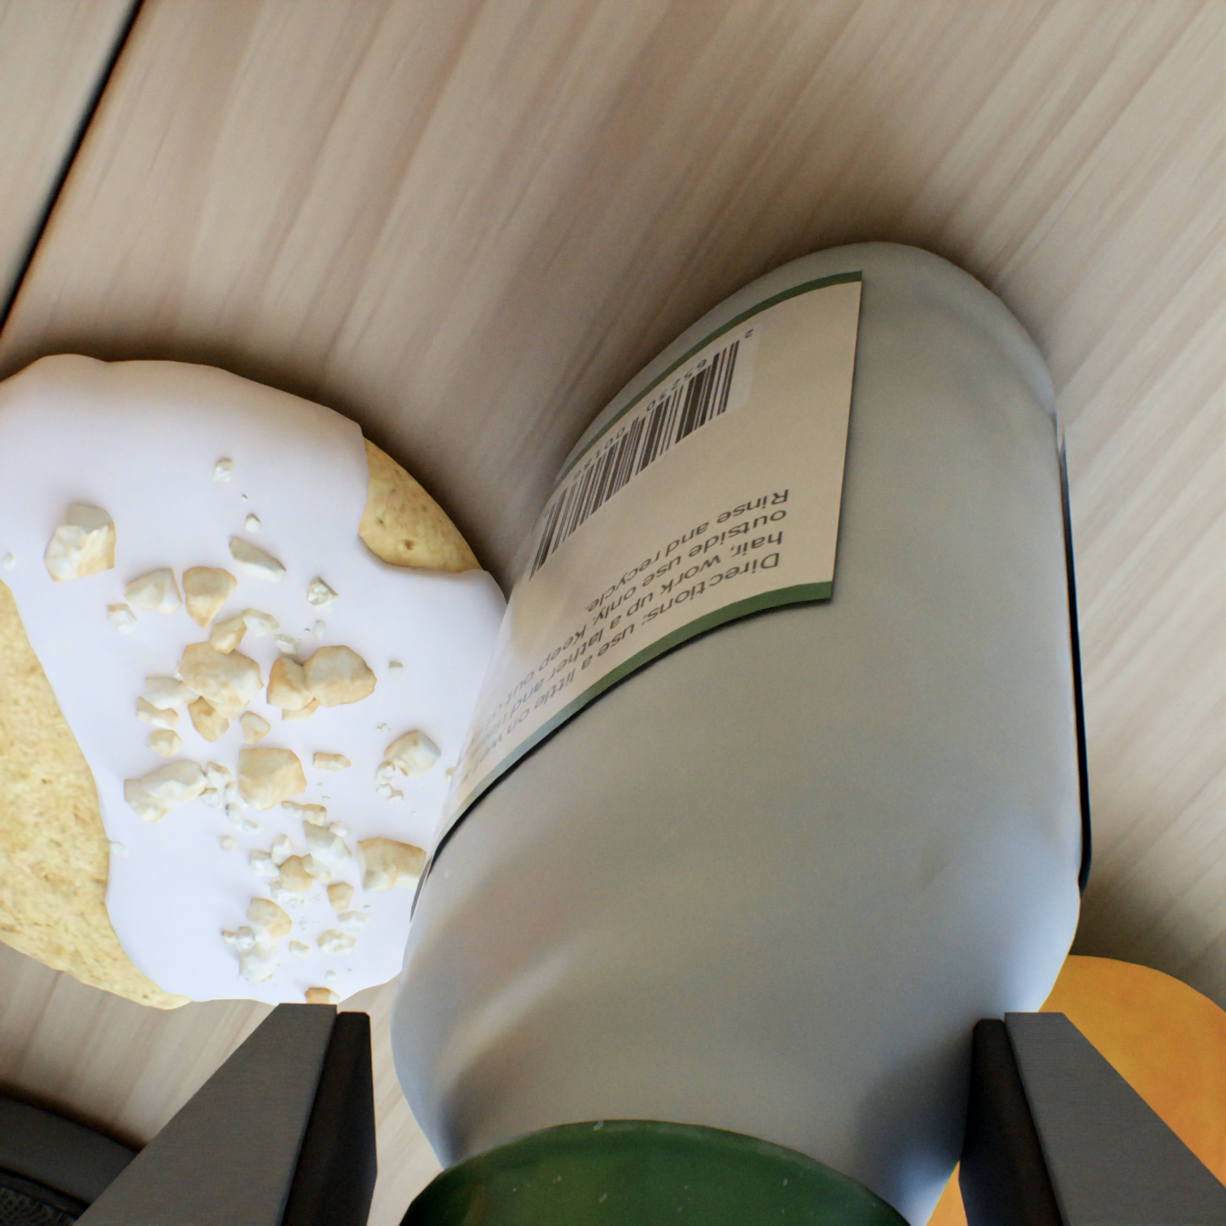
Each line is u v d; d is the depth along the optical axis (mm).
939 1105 124
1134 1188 108
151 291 200
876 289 177
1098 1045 204
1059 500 169
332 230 194
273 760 210
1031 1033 124
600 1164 109
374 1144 129
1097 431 194
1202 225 182
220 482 198
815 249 189
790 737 128
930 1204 126
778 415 160
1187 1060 206
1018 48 176
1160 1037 207
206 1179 108
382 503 201
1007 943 127
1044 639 146
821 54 178
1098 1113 115
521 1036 124
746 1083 117
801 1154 111
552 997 124
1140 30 173
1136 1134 113
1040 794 133
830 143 183
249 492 198
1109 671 209
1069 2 173
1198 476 196
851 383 161
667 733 134
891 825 125
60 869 227
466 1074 127
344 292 197
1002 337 179
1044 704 140
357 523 200
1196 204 181
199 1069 260
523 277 194
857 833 124
